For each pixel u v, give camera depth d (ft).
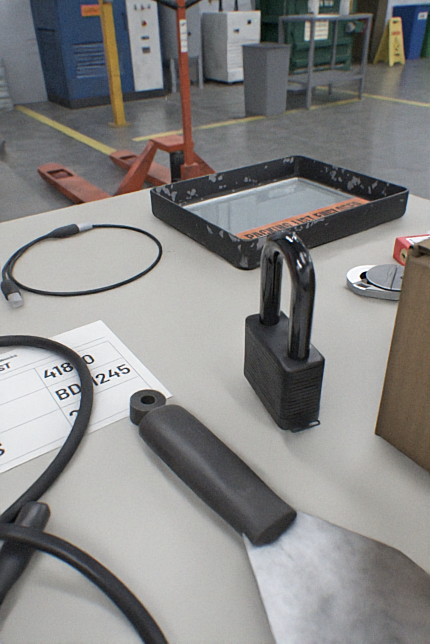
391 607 0.681
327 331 1.260
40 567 0.764
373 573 0.723
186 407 1.046
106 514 0.838
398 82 21.507
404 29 26.912
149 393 1.009
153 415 0.942
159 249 1.656
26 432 0.996
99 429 1.000
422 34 27.053
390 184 1.867
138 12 18.321
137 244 1.719
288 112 17.098
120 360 1.181
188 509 0.841
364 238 1.709
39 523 0.789
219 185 2.050
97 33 17.862
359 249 1.640
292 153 12.955
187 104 7.832
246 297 1.408
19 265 1.612
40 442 0.973
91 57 18.121
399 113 16.499
